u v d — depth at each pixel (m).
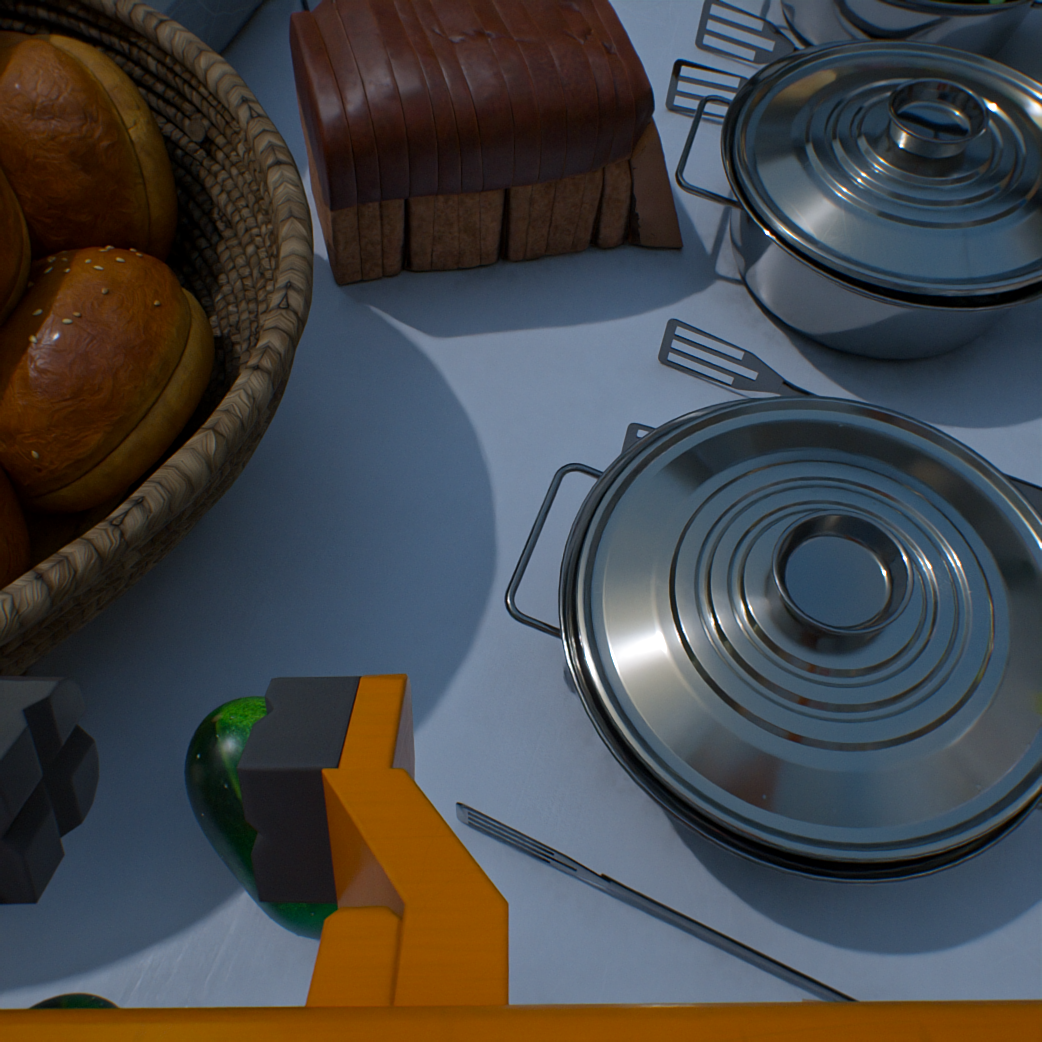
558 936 0.337
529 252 0.483
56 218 0.359
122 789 0.355
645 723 0.309
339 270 0.463
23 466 0.320
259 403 0.291
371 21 0.402
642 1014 0.055
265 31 0.572
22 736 0.091
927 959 0.339
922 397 0.461
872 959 0.338
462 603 0.397
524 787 0.362
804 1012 0.055
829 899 0.347
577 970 0.332
